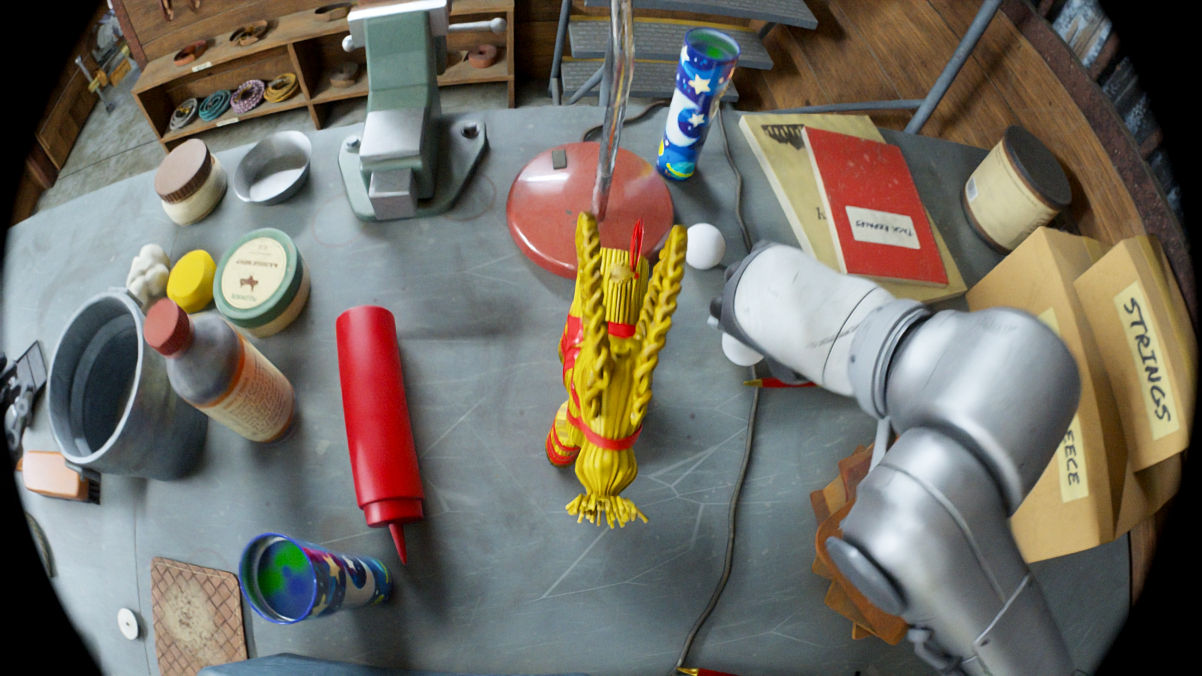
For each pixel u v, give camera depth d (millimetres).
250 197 522
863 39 1135
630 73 345
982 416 174
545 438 458
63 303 443
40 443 366
